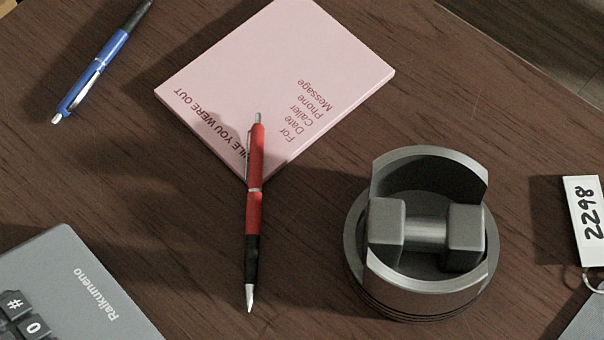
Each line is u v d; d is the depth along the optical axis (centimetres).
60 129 67.2
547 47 159.7
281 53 69.3
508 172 65.9
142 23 71.4
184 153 66.4
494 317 61.1
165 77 69.3
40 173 65.6
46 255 60.1
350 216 61.6
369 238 58.1
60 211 64.3
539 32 161.1
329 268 62.6
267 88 67.9
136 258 62.8
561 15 162.7
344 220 64.1
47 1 72.3
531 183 65.5
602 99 155.1
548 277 62.4
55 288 58.8
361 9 72.1
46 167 65.9
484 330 60.7
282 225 64.0
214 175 65.6
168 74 69.4
